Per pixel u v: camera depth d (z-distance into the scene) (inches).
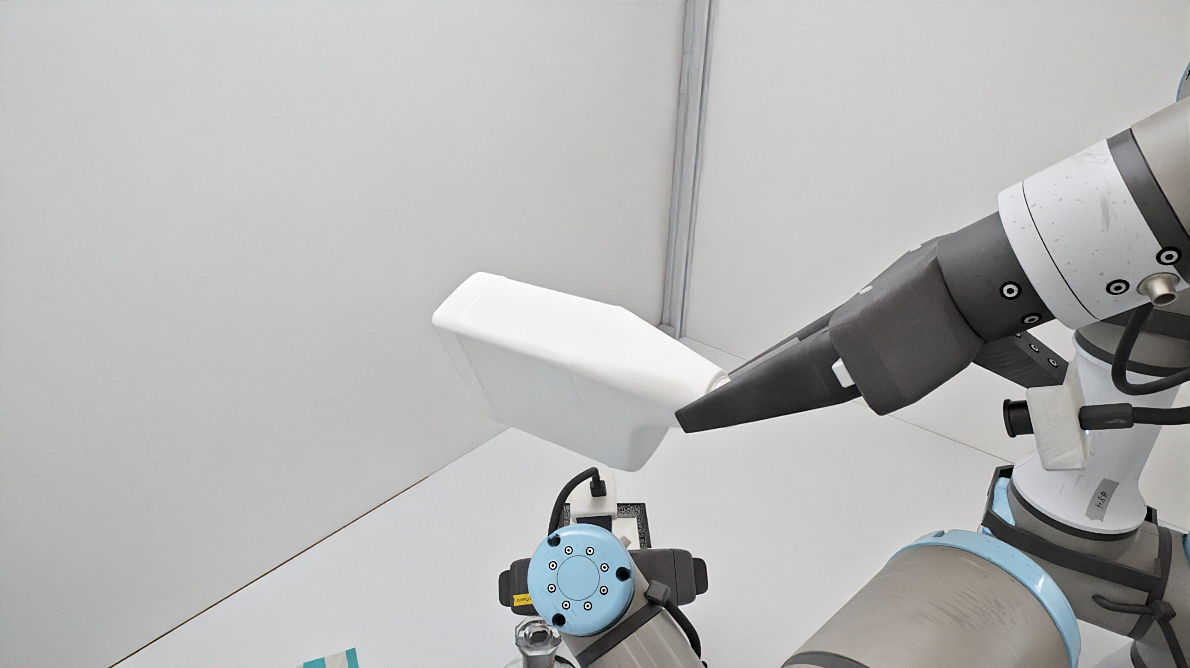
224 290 26.26
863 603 11.33
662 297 49.18
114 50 21.52
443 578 31.55
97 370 23.88
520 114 34.41
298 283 28.39
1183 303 18.76
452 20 29.98
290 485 31.04
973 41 34.24
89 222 22.40
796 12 38.83
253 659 27.87
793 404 13.27
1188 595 21.70
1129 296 11.16
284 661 27.83
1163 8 29.72
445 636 29.01
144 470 26.08
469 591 30.98
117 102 21.98
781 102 40.96
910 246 39.16
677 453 39.47
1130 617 22.42
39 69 20.34
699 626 29.77
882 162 38.62
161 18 22.17
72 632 25.92
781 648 28.97
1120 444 21.11
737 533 34.40
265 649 28.26
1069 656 11.18
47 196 21.38
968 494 37.26
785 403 13.39
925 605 10.87
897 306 11.67
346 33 26.73
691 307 49.60
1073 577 22.89
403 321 32.93
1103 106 32.00
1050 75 32.82
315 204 27.90
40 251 21.67
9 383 22.12
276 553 31.58
